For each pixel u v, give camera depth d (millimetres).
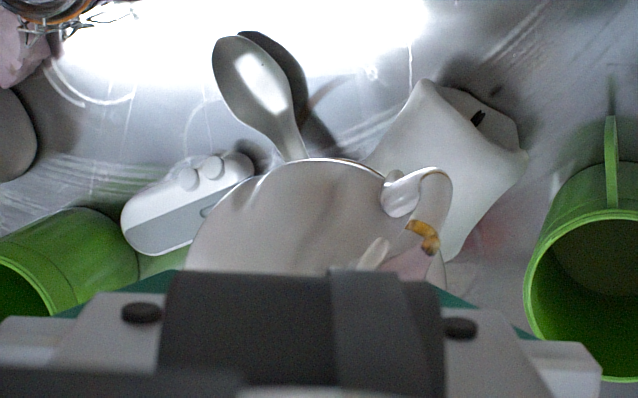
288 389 109
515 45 501
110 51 572
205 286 117
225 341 110
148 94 574
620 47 485
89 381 56
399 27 516
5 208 630
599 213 414
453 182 460
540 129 510
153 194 566
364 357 94
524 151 472
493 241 537
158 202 566
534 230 528
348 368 91
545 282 478
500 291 544
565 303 487
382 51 523
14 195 625
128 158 591
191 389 57
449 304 201
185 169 555
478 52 507
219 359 109
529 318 436
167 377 58
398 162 469
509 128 498
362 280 118
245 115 548
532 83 504
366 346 97
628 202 426
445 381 111
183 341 110
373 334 100
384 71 526
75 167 604
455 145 451
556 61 497
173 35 557
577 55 493
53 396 54
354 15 521
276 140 540
